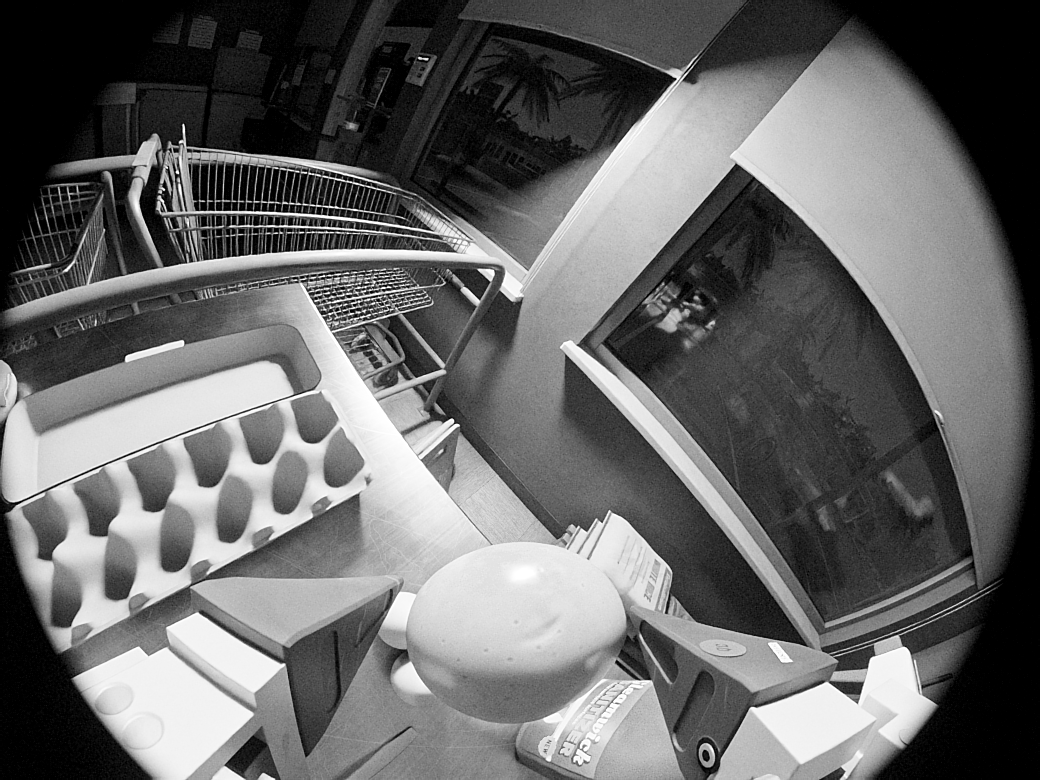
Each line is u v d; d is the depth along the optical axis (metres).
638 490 1.028
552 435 1.171
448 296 1.229
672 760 0.080
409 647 0.068
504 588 0.070
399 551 0.223
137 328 0.166
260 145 1.522
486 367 1.245
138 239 0.195
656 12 0.369
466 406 1.402
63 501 0.057
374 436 0.279
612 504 1.116
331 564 0.186
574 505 1.232
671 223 0.674
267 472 0.180
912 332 0.353
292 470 0.188
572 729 0.134
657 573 0.900
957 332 0.256
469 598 0.069
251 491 0.159
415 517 0.251
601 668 0.062
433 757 0.122
